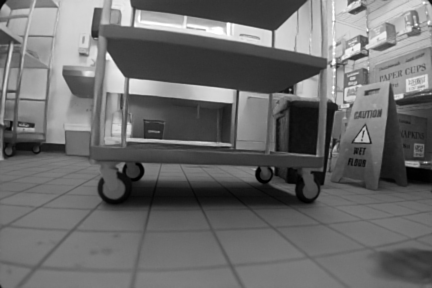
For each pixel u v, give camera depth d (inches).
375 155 43.55
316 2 108.05
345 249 16.31
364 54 64.07
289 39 112.21
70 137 80.44
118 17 88.77
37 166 47.86
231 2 36.64
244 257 14.93
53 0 71.58
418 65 45.32
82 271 11.65
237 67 31.22
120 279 11.42
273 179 51.13
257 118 82.95
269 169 44.66
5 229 14.95
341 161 50.71
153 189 34.11
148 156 24.48
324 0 29.10
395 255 14.85
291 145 45.17
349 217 24.49
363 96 50.18
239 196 32.69
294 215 24.85
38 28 85.54
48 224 17.41
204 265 13.65
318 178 45.65
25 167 44.92
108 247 14.89
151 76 37.86
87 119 92.21
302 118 44.51
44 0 70.31
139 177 39.11
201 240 17.28
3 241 13.06
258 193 35.43
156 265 13.23
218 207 26.52
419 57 44.87
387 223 22.26
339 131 92.12
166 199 28.79
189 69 33.22
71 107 90.56
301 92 96.24
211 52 26.42
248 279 12.33
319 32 106.36
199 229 19.49
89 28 90.76
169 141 75.81
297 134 44.88
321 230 20.39
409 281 11.24
